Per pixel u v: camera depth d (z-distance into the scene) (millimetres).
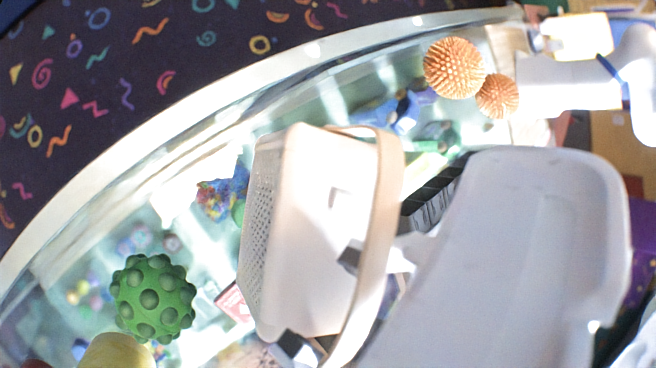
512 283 64
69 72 572
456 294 72
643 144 1658
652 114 196
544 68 386
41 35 418
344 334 98
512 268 67
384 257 105
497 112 322
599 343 3332
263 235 148
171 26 787
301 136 125
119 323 110
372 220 102
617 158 2148
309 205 132
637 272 1143
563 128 844
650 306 68
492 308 63
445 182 300
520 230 74
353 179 145
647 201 1294
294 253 131
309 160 129
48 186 593
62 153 621
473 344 58
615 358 2524
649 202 1265
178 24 801
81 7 509
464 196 97
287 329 107
